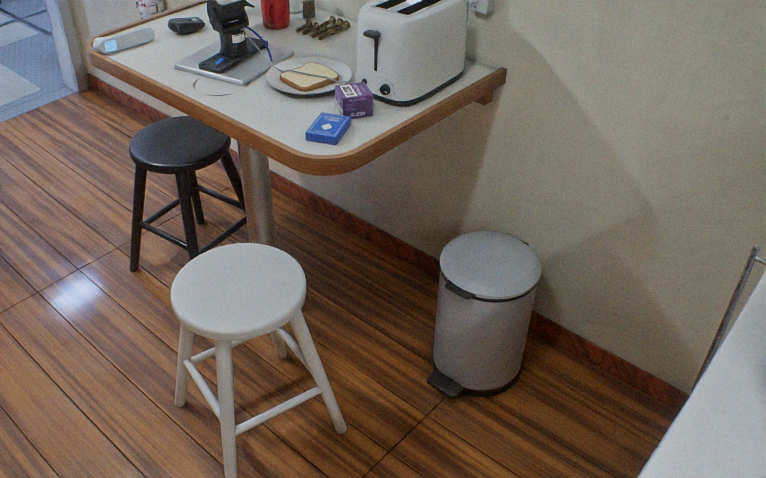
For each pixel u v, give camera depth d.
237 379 1.877
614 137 1.574
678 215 1.555
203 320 1.414
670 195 1.546
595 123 1.591
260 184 1.836
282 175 2.536
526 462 1.685
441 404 1.825
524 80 1.665
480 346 1.732
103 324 2.026
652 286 1.692
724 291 1.561
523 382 1.887
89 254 2.279
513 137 1.768
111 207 2.491
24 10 4.133
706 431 0.651
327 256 2.295
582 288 1.847
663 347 1.754
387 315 2.084
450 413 1.802
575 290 1.866
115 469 1.640
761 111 1.320
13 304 2.081
